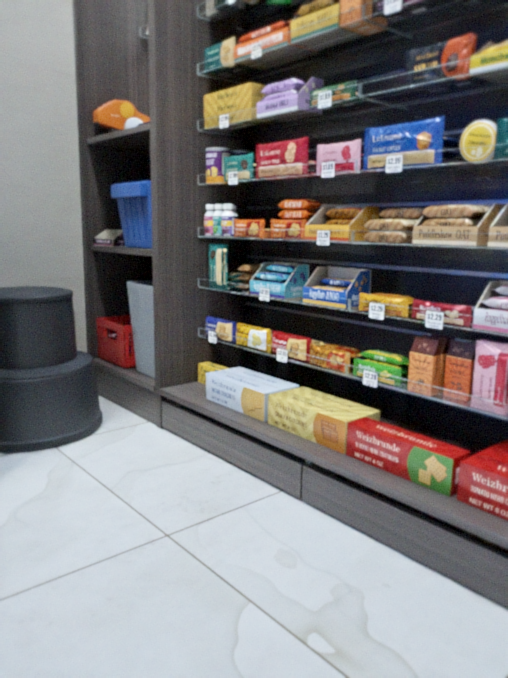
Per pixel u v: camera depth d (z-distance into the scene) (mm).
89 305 2037
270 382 1514
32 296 1543
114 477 1398
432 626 891
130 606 926
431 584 996
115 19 1937
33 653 821
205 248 1734
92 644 841
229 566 1039
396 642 855
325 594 964
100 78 1935
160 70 1547
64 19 1866
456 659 823
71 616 900
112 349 1977
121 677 780
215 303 1791
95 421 1699
